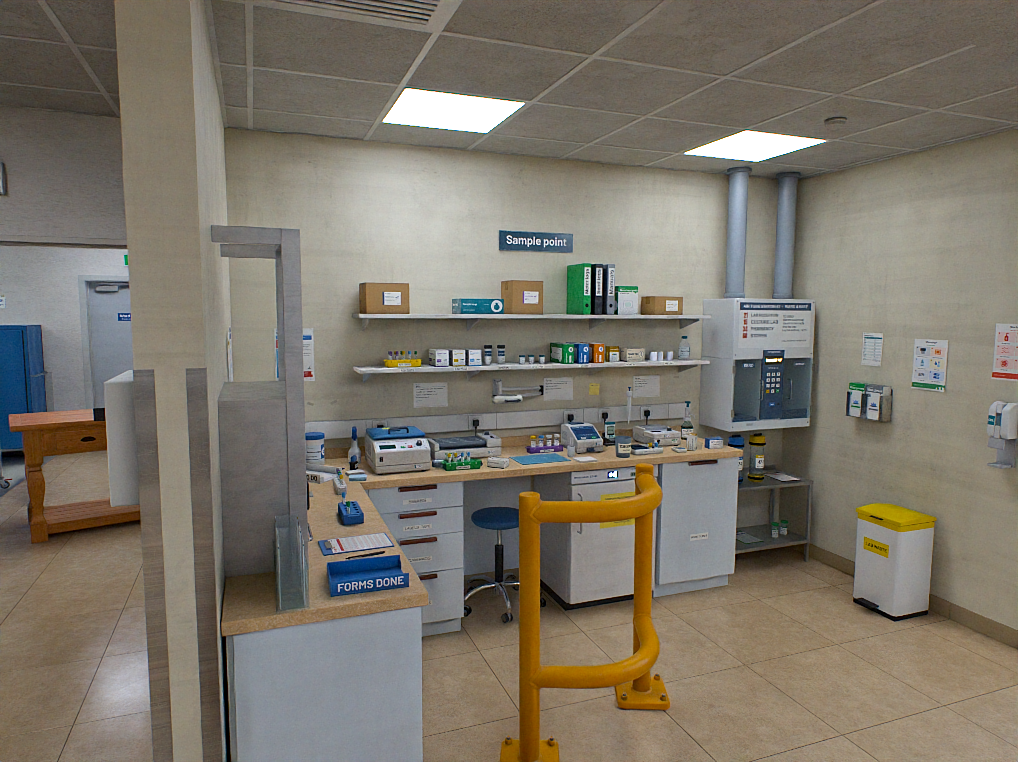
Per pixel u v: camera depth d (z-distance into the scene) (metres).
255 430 2.144
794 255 4.927
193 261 1.582
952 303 3.827
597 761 2.648
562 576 3.981
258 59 2.589
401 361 3.819
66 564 4.657
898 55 2.513
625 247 4.463
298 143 3.682
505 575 4.120
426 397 4.072
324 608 1.943
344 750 2.015
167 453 1.602
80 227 3.359
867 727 2.877
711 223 4.685
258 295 3.684
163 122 1.533
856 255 4.423
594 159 4.259
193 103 1.551
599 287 4.147
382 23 2.251
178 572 1.636
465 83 2.849
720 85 2.856
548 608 4.010
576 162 4.279
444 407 4.124
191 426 1.614
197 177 1.576
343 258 3.826
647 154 4.115
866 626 3.802
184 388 1.602
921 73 2.700
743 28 2.282
